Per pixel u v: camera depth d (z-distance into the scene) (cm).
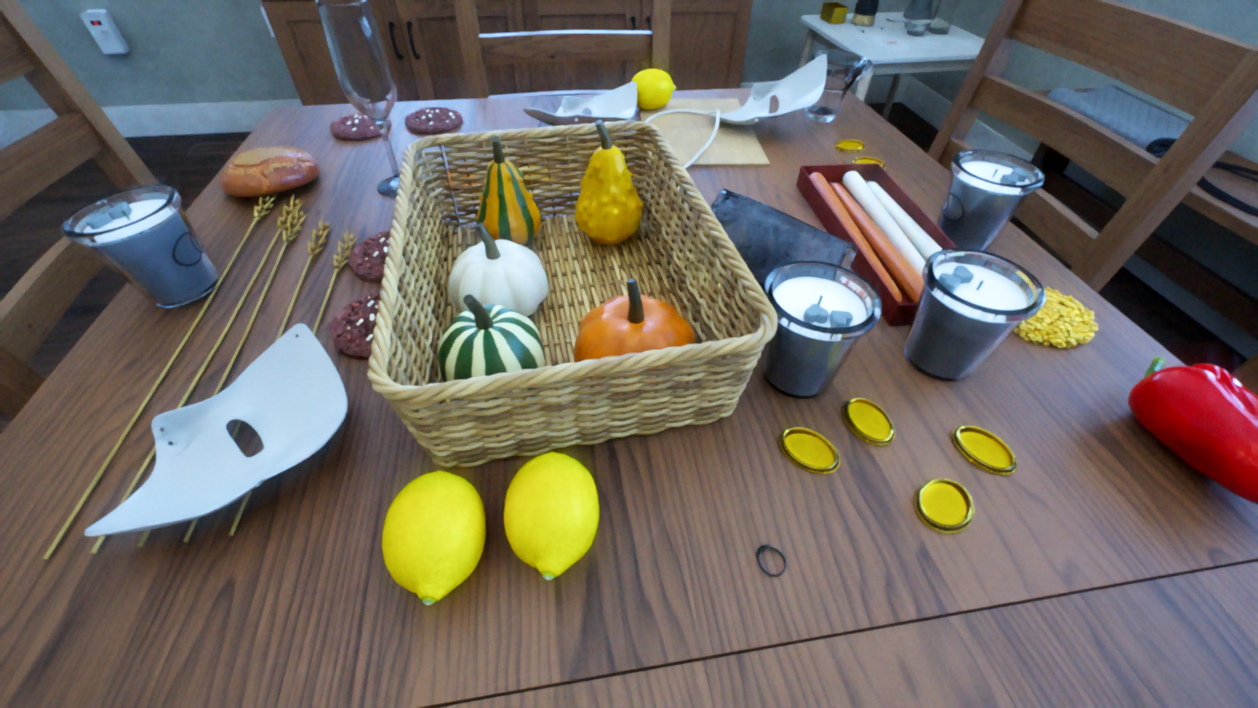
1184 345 163.2
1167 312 174.2
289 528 37.3
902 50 205.1
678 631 33.0
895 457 42.4
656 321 42.2
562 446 41.1
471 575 35.2
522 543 32.3
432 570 30.8
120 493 38.9
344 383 46.8
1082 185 205.5
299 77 205.8
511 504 33.4
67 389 45.8
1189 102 65.4
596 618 33.4
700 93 98.2
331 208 67.4
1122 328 53.9
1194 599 34.9
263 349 49.6
